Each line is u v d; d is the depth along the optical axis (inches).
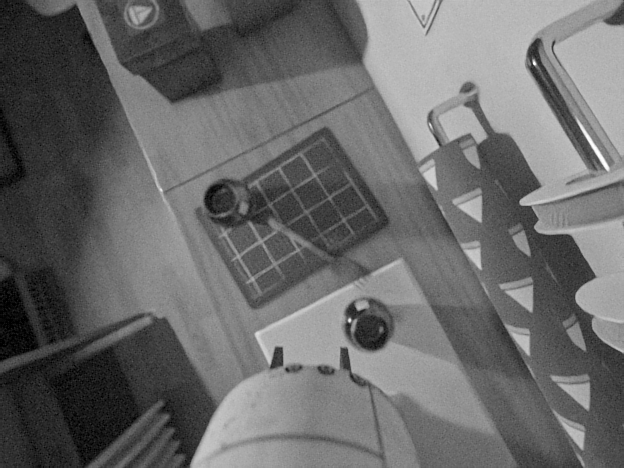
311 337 16.52
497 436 15.53
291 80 17.95
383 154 17.20
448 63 10.52
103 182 55.97
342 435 2.67
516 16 7.35
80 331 53.76
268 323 16.78
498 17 7.83
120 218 55.14
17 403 53.34
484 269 9.68
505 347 15.88
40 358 32.07
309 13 18.25
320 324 16.55
